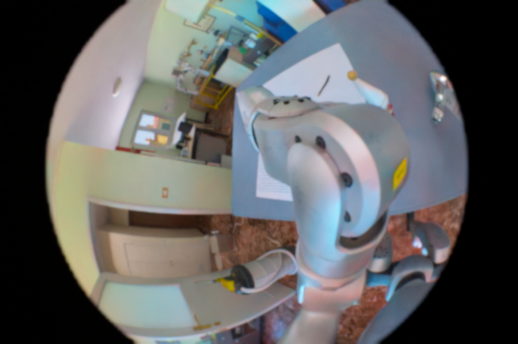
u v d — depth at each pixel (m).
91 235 0.522
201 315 0.595
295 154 0.051
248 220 1.825
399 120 0.159
